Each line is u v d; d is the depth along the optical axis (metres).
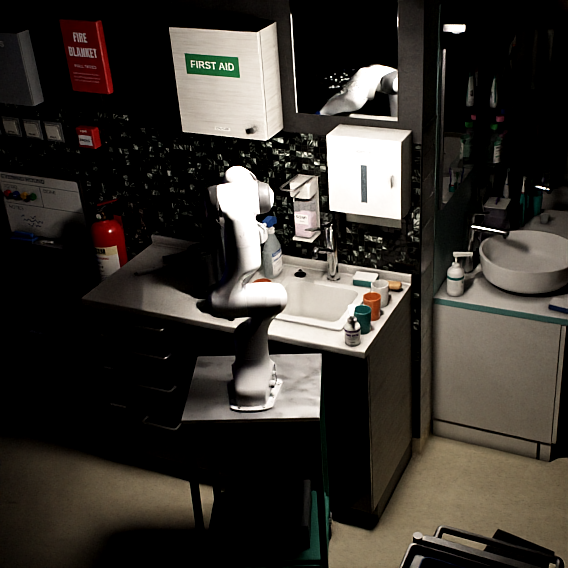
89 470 4.054
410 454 3.985
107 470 4.045
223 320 3.420
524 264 3.945
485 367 3.844
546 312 3.634
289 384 3.082
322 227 3.462
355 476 3.515
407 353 3.692
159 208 3.952
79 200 4.106
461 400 3.975
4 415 4.453
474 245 4.182
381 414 3.486
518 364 3.771
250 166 3.657
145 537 3.674
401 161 3.241
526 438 3.928
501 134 4.068
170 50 3.564
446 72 3.377
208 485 3.917
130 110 3.776
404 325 3.589
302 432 3.523
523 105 4.843
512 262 3.963
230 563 3.255
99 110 3.842
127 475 4.007
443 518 3.674
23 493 3.952
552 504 3.718
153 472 4.014
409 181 3.367
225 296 2.871
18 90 3.868
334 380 3.334
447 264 3.914
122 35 3.623
